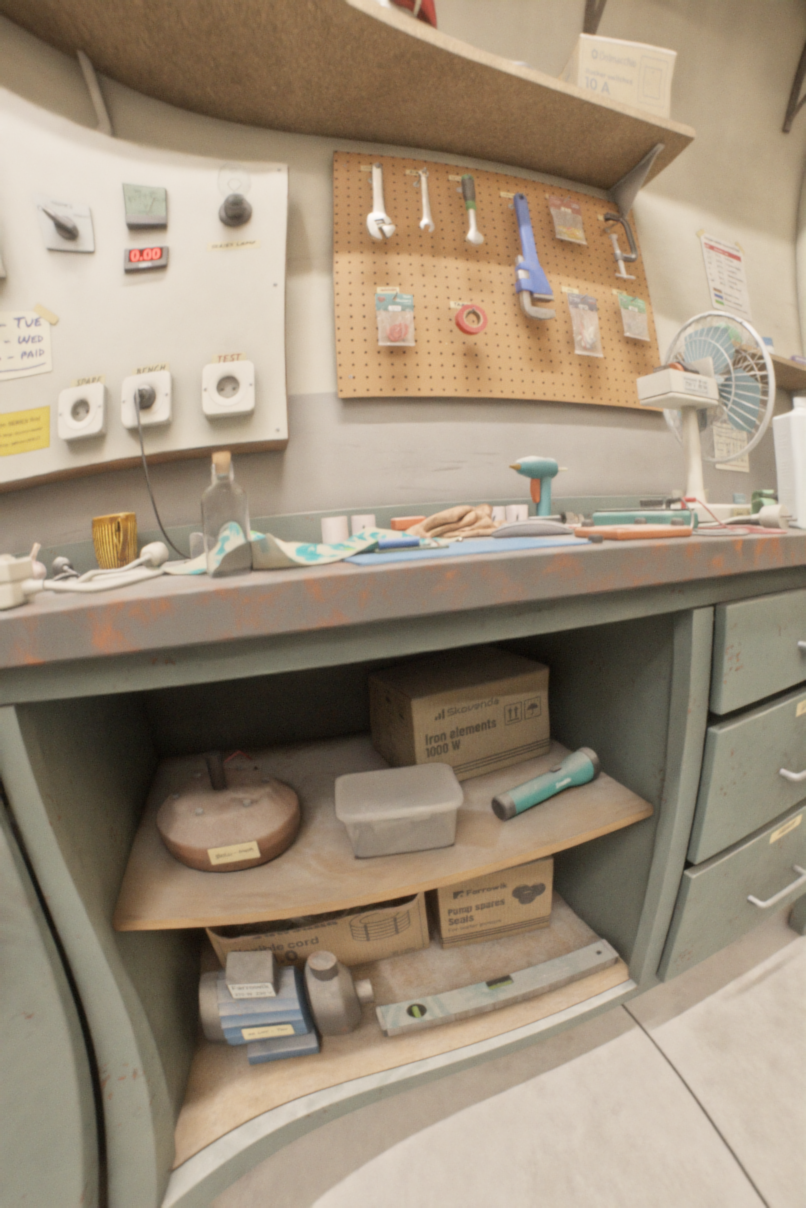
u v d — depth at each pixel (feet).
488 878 2.555
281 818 1.953
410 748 2.447
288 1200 1.742
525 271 3.064
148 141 2.404
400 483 3.303
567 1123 1.877
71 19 2.173
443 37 2.228
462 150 2.968
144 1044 1.350
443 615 1.454
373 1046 1.886
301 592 1.210
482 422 3.417
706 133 3.703
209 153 2.513
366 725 3.284
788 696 2.016
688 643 1.786
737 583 1.827
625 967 2.248
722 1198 1.719
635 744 2.212
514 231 3.193
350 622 1.258
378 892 1.721
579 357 3.495
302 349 2.975
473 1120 1.911
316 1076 1.719
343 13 2.094
